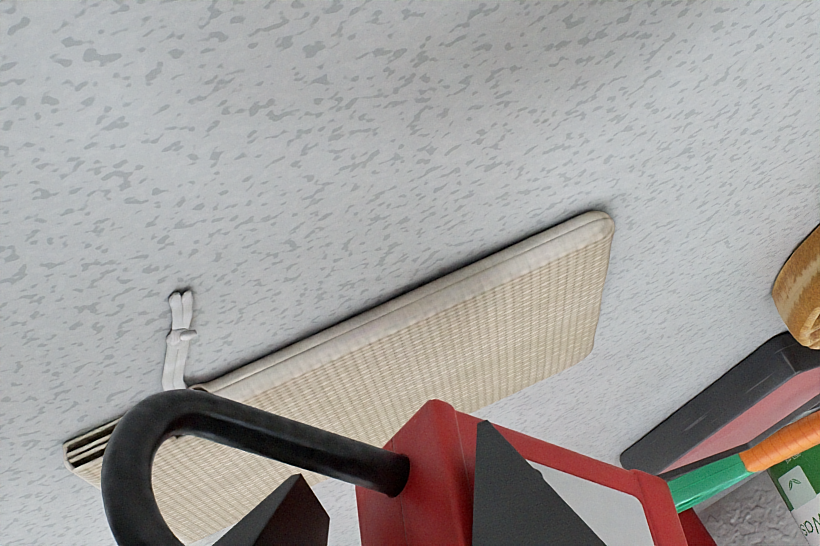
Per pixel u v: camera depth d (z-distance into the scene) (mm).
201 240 200
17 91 147
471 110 200
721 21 210
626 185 258
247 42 158
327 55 168
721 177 279
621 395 432
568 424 437
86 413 243
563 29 190
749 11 211
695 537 718
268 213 202
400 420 312
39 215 173
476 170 221
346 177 202
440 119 198
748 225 319
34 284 189
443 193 223
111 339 218
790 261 361
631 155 245
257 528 168
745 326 420
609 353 374
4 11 134
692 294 355
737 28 215
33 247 180
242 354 250
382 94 184
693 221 298
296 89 173
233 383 252
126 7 142
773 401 489
